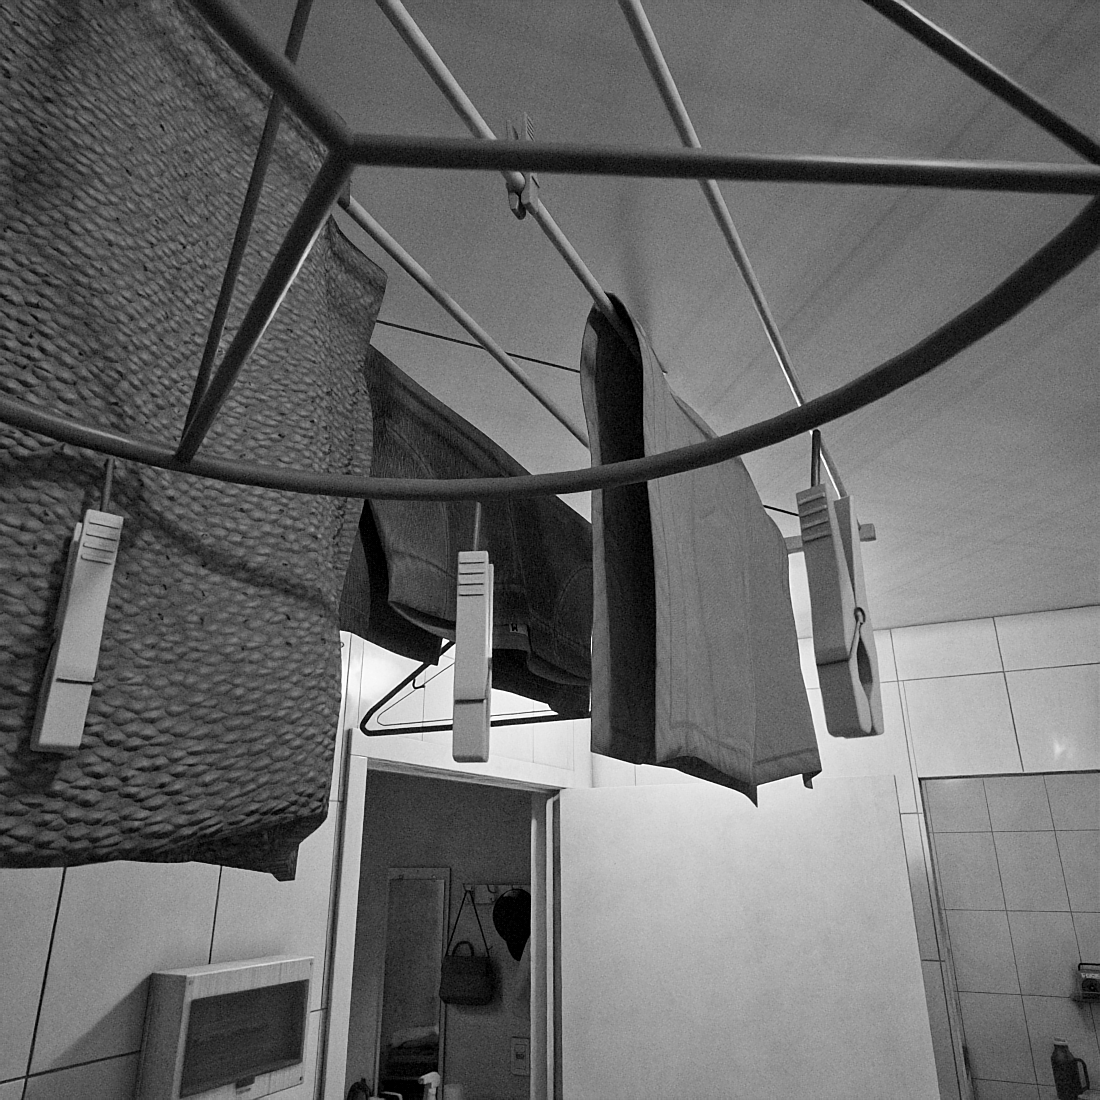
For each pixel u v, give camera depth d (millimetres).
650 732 661
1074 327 1173
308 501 365
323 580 354
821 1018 2228
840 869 2318
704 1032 2344
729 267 1048
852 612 239
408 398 704
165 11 375
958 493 1709
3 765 247
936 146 871
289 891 1659
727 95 811
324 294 432
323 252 447
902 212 961
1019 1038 4301
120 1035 1304
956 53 185
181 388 337
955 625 2640
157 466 289
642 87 802
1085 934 4312
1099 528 1898
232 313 377
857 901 2275
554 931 2670
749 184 919
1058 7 729
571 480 310
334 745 313
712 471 743
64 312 297
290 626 329
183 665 292
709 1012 2354
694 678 585
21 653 256
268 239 408
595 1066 2445
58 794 255
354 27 742
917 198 940
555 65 779
